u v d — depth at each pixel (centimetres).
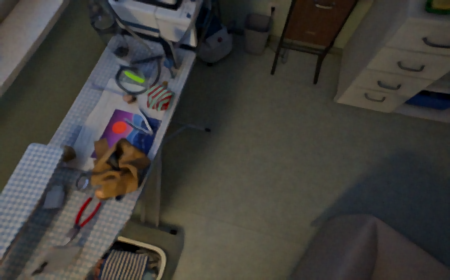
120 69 99.6
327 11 162.6
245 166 179.2
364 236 94.6
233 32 225.7
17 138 95.0
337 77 209.7
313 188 173.7
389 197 172.2
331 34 177.3
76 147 87.9
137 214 165.6
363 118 195.2
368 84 164.9
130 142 88.6
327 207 168.9
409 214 168.2
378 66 149.2
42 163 73.8
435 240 162.7
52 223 78.5
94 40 120.3
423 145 187.0
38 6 95.2
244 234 161.6
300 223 164.7
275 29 211.9
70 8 103.9
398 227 165.0
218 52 197.8
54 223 78.5
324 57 203.1
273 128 191.1
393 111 187.6
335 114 196.3
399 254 94.3
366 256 93.2
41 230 77.7
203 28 110.8
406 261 93.6
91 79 98.8
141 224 160.8
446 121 184.5
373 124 193.3
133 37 107.3
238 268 154.2
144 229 162.1
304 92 203.9
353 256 92.0
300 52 219.4
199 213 166.2
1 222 67.8
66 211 79.8
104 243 76.3
